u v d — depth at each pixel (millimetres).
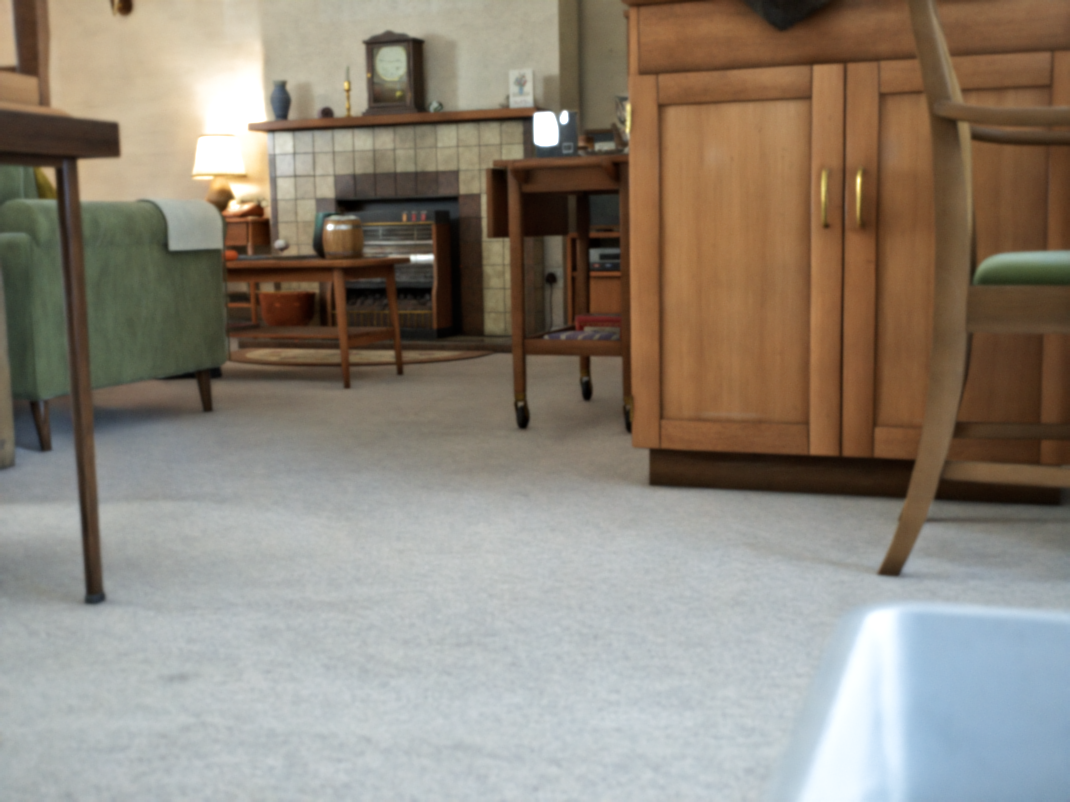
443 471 2821
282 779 1248
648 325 2512
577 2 5875
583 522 2310
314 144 5970
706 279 2467
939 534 2169
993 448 2321
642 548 2116
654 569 1985
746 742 1316
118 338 3374
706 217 2451
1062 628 666
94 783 1246
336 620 1756
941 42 1907
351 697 1465
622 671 1534
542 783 1229
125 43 6754
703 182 2444
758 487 2546
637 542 2156
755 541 2147
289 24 6080
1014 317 1790
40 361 3107
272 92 6009
